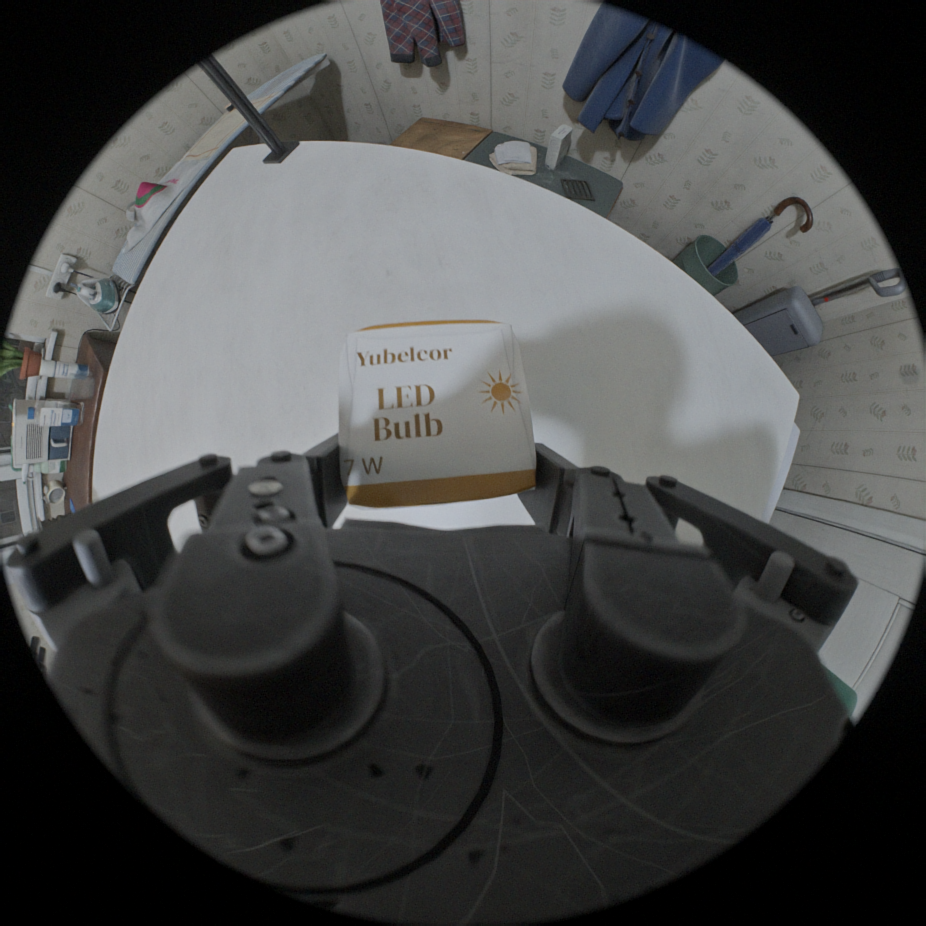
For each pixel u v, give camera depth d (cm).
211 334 33.1
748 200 39.7
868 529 23.5
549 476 8.3
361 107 65.9
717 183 43.1
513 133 67.3
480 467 8.6
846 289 27.3
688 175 48.1
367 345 8.9
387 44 29.9
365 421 8.5
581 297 29.9
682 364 29.5
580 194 67.8
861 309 27.9
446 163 29.4
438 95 55.8
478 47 30.1
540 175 68.1
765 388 28.5
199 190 31.9
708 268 72.5
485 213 29.8
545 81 38.8
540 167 67.8
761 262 56.2
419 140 69.5
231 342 32.9
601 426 30.7
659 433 30.3
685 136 35.0
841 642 19.2
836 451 41.2
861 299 25.6
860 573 22.2
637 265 29.0
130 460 36.3
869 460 27.7
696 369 29.4
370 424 8.5
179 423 34.5
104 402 36.6
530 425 9.1
